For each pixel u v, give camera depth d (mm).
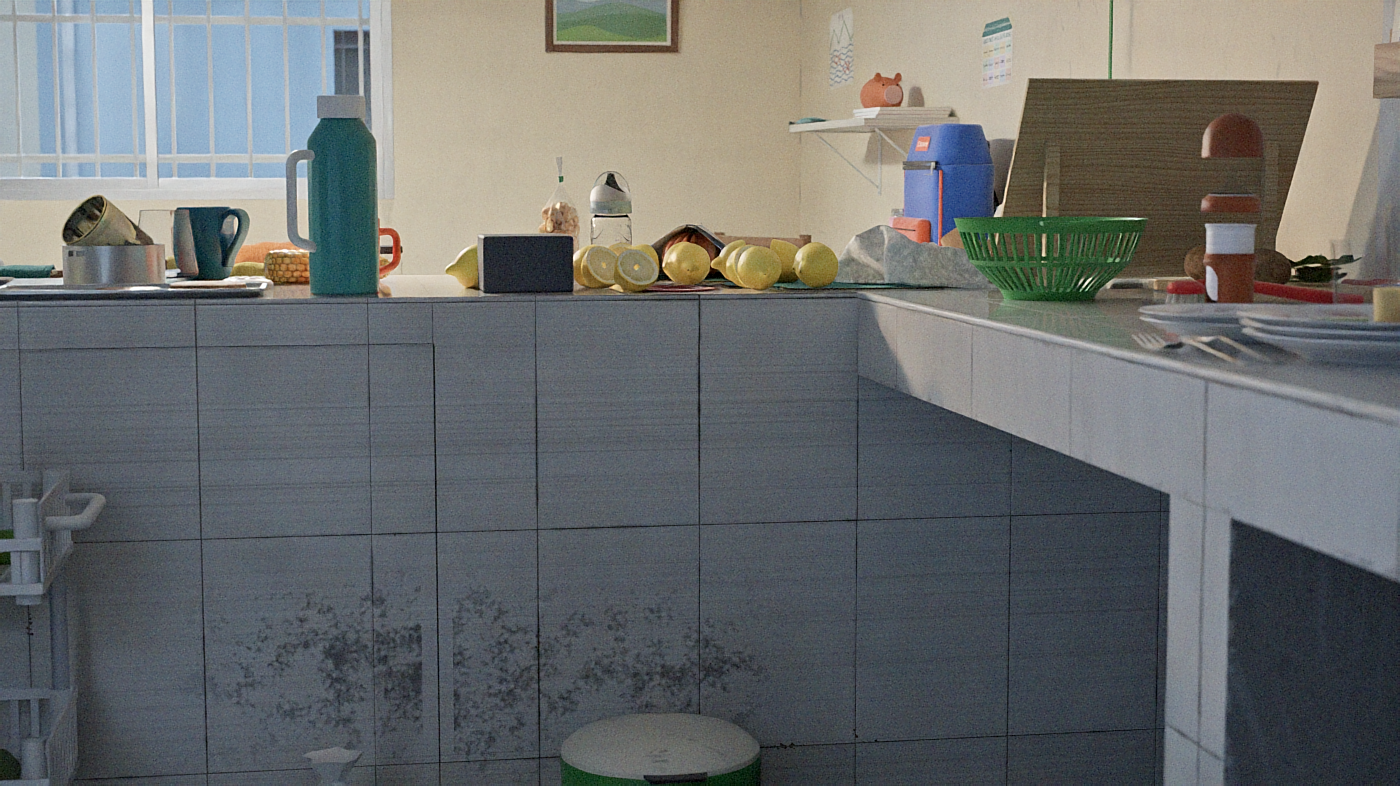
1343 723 1686
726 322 2780
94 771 2706
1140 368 1828
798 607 2840
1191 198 2972
